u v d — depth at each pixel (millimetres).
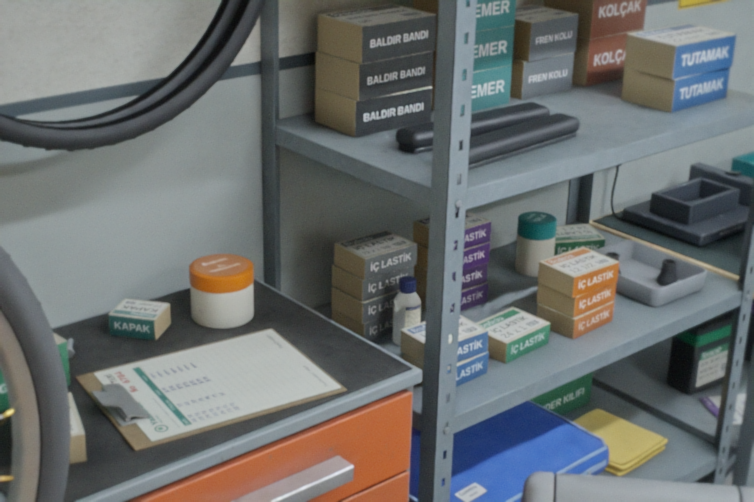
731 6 2799
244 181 2029
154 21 1825
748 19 2861
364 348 1820
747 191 2689
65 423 1046
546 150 1901
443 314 1769
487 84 2098
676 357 2724
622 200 2753
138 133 1675
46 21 1712
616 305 2252
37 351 1004
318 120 2010
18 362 1003
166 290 1993
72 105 1778
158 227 1944
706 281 2365
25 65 1711
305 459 1657
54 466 1050
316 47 2042
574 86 2270
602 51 2268
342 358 1789
